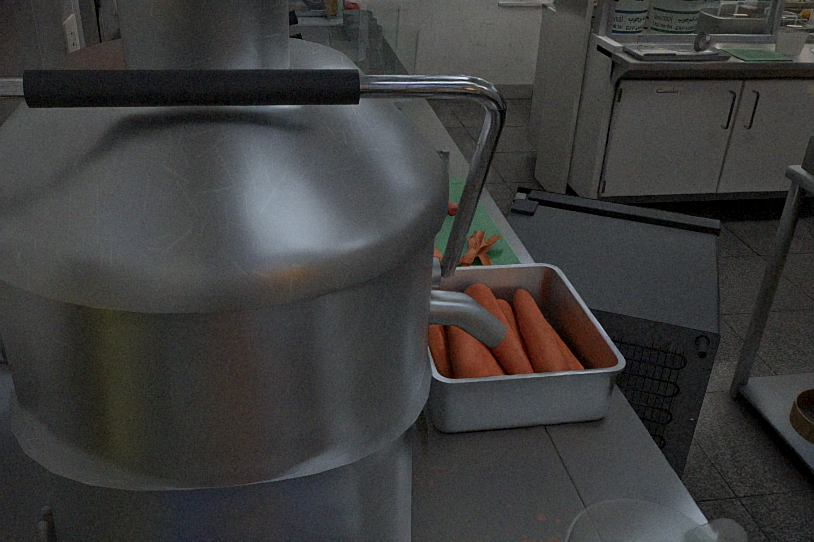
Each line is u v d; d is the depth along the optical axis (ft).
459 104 15.491
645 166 10.274
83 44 4.586
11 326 1.195
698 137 10.207
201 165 1.062
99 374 1.133
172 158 1.060
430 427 2.378
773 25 10.357
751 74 10.031
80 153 1.077
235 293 1.045
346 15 7.119
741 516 6.145
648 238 5.903
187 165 1.060
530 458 2.277
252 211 1.060
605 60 9.773
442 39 15.209
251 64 1.192
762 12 12.019
